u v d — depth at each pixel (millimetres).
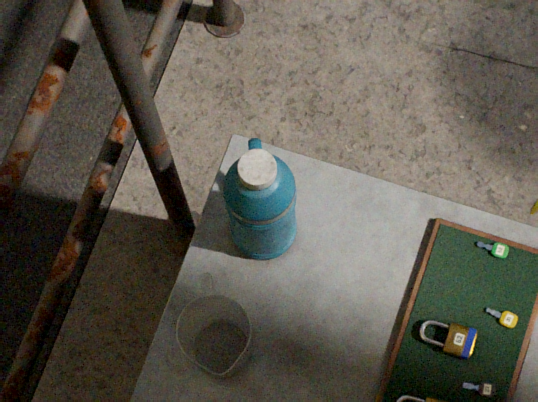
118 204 2259
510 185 2224
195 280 1628
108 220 2252
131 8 2374
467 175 2234
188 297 1622
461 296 1586
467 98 2277
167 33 1881
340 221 1639
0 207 1402
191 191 2258
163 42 1876
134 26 2363
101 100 2323
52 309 1761
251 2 2360
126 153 2289
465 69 2294
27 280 2231
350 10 2342
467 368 1559
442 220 1618
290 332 1600
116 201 2261
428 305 1585
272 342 1598
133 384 2162
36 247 2248
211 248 1639
